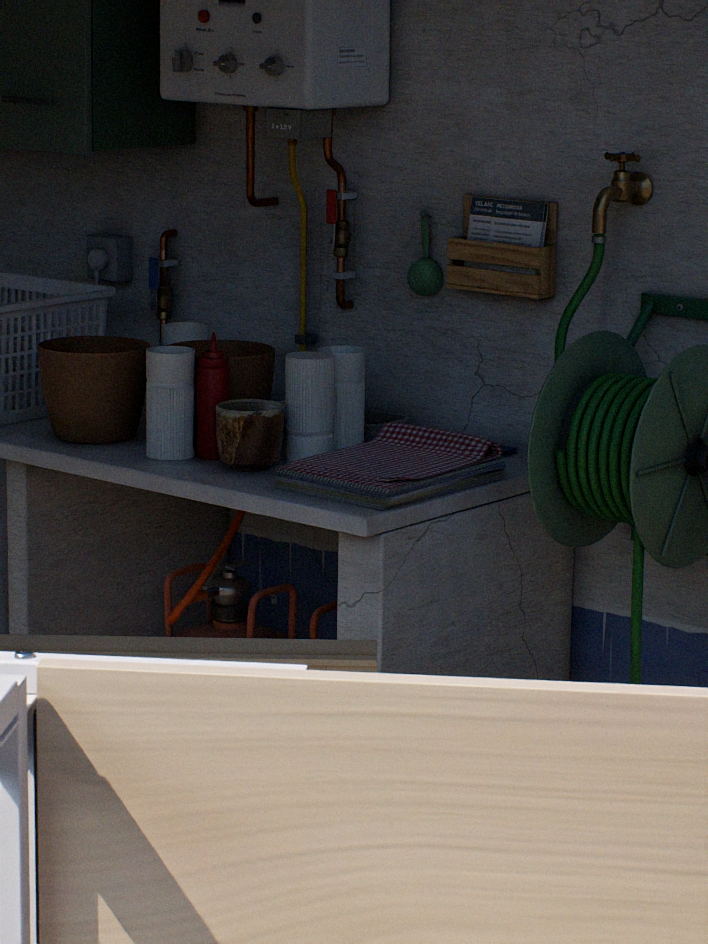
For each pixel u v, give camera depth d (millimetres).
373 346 4149
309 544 4321
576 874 1265
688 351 3456
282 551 4368
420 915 1279
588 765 1251
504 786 1258
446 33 3939
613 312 3812
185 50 4018
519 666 3855
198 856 1284
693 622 3806
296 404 3805
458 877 1272
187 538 4358
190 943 1295
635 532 3464
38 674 1271
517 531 3792
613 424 3492
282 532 4360
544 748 1252
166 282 4410
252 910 1288
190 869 1286
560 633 3936
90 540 4161
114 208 4511
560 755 1252
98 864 1291
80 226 4579
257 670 1268
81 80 4116
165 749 1273
